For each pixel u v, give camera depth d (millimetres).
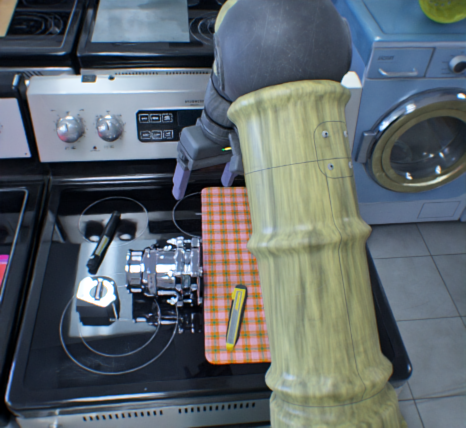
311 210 328
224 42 343
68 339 966
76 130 1112
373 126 1998
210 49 1766
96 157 1186
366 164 2088
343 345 327
